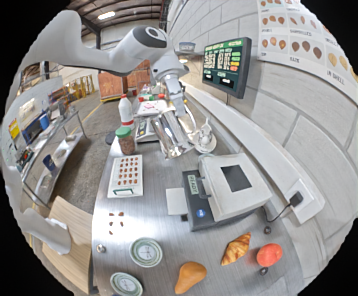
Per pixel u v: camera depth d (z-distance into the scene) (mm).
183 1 800
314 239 97
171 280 159
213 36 569
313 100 164
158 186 423
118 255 195
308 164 211
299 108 225
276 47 209
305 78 165
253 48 321
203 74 696
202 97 861
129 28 6310
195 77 1073
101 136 2250
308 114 196
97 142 2064
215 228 301
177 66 268
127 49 182
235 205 233
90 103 4859
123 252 208
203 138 569
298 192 197
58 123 1249
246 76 367
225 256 211
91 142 2052
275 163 311
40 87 1803
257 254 192
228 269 182
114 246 216
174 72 278
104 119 2988
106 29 5335
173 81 278
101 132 2387
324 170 147
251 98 442
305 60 129
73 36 54
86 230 265
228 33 421
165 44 220
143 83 4445
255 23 225
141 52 199
